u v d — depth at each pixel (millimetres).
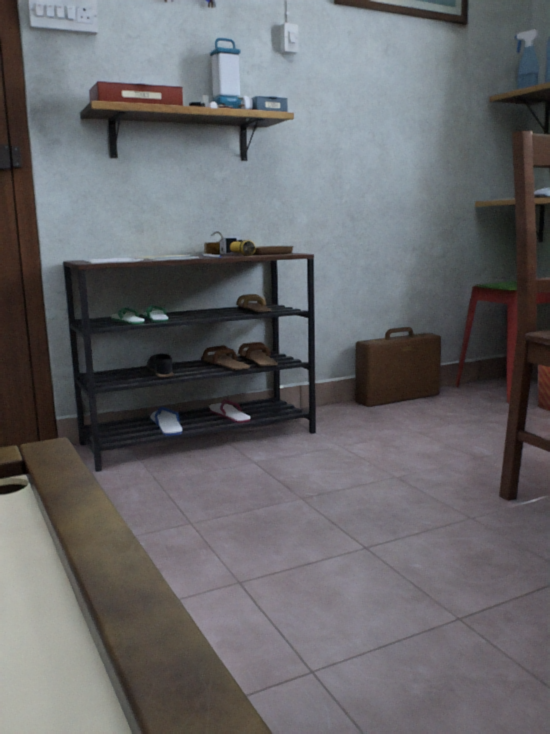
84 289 1824
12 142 1946
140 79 2076
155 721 277
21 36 1906
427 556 1402
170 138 2153
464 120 2665
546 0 2641
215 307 2334
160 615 354
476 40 2620
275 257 2066
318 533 1521
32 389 2108
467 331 2775
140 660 317
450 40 2565
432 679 1019
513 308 2542
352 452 2060
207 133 2204
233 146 2253
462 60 2607
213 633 1151
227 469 1939
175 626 344
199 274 2284
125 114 1971
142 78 2078
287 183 2368
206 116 2047
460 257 2787
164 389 2305
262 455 2051
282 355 2367
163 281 2232
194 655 320
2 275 2006
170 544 1483
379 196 2552
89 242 2099
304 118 2351
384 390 2575
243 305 2211
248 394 2448
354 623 1171
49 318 2088
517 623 1156
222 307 2346
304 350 2529
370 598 1249
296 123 2341
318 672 1043
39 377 2108
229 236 2224
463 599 1237
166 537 1518
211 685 298
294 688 1008
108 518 476
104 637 336
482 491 1735
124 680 303
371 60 2427
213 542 1489
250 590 1287
